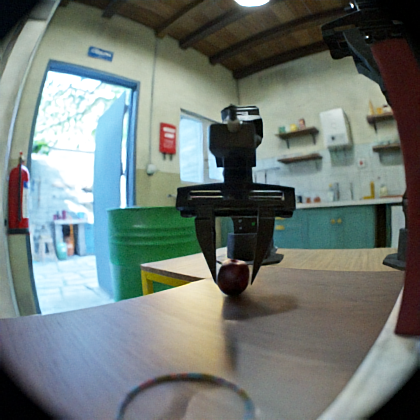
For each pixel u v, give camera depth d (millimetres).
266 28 2104
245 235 659
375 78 152
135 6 1644
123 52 1819
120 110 2077
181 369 123
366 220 1619
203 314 218
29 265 1229
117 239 1213
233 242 677
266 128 2893
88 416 66
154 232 1181
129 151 1977
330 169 2345
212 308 233
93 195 2580
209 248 274
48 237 3699
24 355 100
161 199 2134
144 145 2014
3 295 767
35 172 4319
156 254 1177
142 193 1985
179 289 303
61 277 2847
